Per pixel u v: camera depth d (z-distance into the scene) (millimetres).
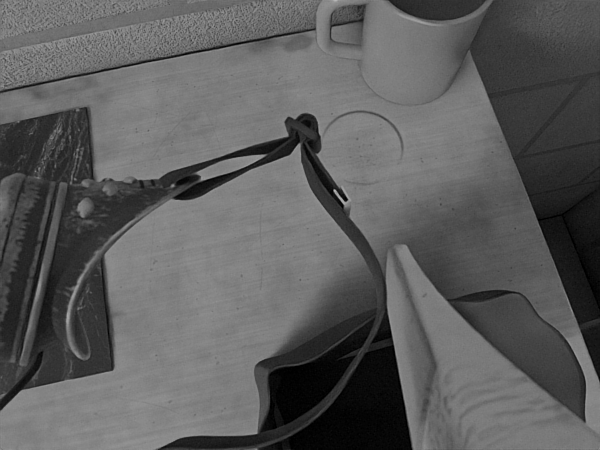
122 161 388
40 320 102
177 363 339
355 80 408
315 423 325
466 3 366
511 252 361
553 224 1271
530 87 619
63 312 101
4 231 97
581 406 218
